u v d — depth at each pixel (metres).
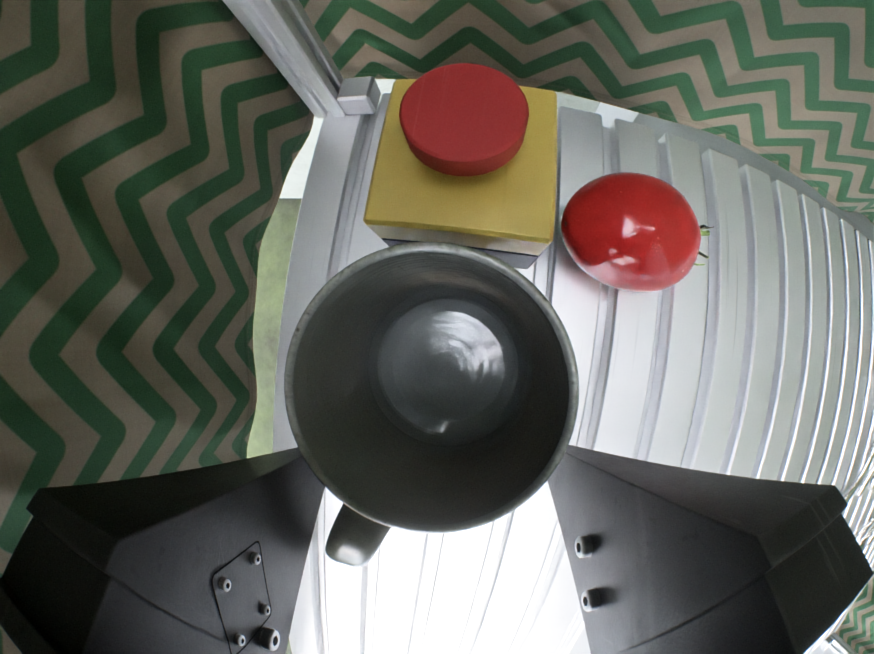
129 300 0.091
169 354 0.114
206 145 0.111
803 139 0.106
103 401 0.076
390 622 0.166
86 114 0.051
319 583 0.184
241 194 0.147
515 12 0.109
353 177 0.183
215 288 0.143
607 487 0.065
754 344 0.147
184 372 0.122
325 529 0.172
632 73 0.127
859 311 0.133
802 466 0.141
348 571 0.170
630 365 0.157
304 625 0.173
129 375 0.090
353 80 0.158
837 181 0.112
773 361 0.145
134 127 0.073
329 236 0.175
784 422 0.142
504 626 0.159
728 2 0.057
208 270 0.137
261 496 0.062
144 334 0.100
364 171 0.174
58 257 0.057
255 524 0.057
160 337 0.109
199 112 0.099
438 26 0.125
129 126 0.071
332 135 0.177
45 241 0.051
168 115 0.085
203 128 0.106
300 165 0.719
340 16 0.119
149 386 0.100
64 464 0.055
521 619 0.158
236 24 0.090
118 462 0.080
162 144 0.089
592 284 0.160
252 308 0.177
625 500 0.057
